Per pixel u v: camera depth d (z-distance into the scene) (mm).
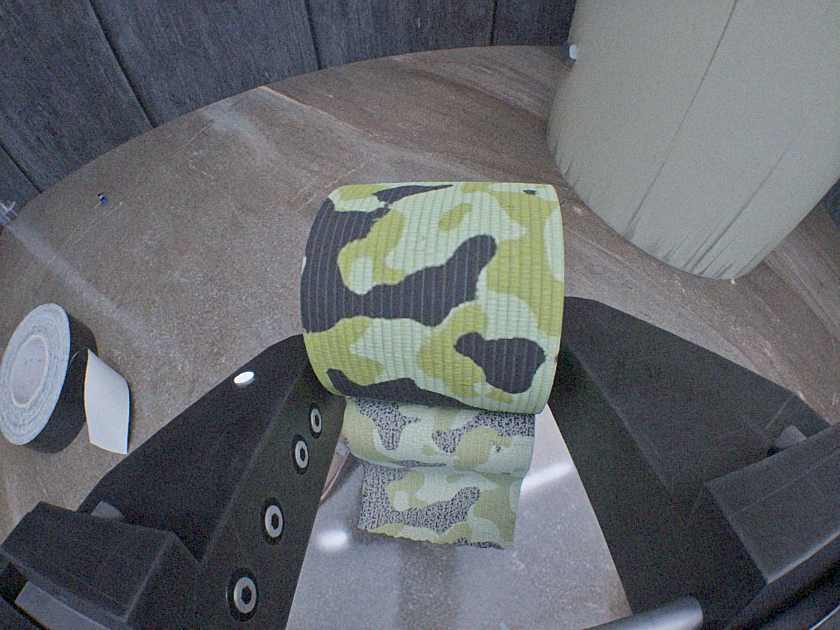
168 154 309
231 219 261
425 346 70
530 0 327
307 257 73
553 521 169
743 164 143
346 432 98
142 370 208
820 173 119
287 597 50
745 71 104
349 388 84
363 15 313
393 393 82
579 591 151
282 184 274
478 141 291
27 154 260
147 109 313
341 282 71
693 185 176
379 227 72
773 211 157
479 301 66
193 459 54
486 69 352
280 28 298
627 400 51
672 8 111
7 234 290
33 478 168
